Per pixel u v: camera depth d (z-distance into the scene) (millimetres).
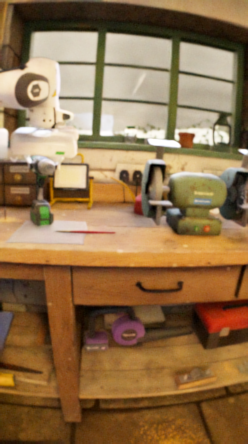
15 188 983
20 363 897
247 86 1280
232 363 976
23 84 465
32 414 848
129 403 964
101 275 662
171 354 1051
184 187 728
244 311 1113
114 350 1066
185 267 681
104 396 812
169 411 921
